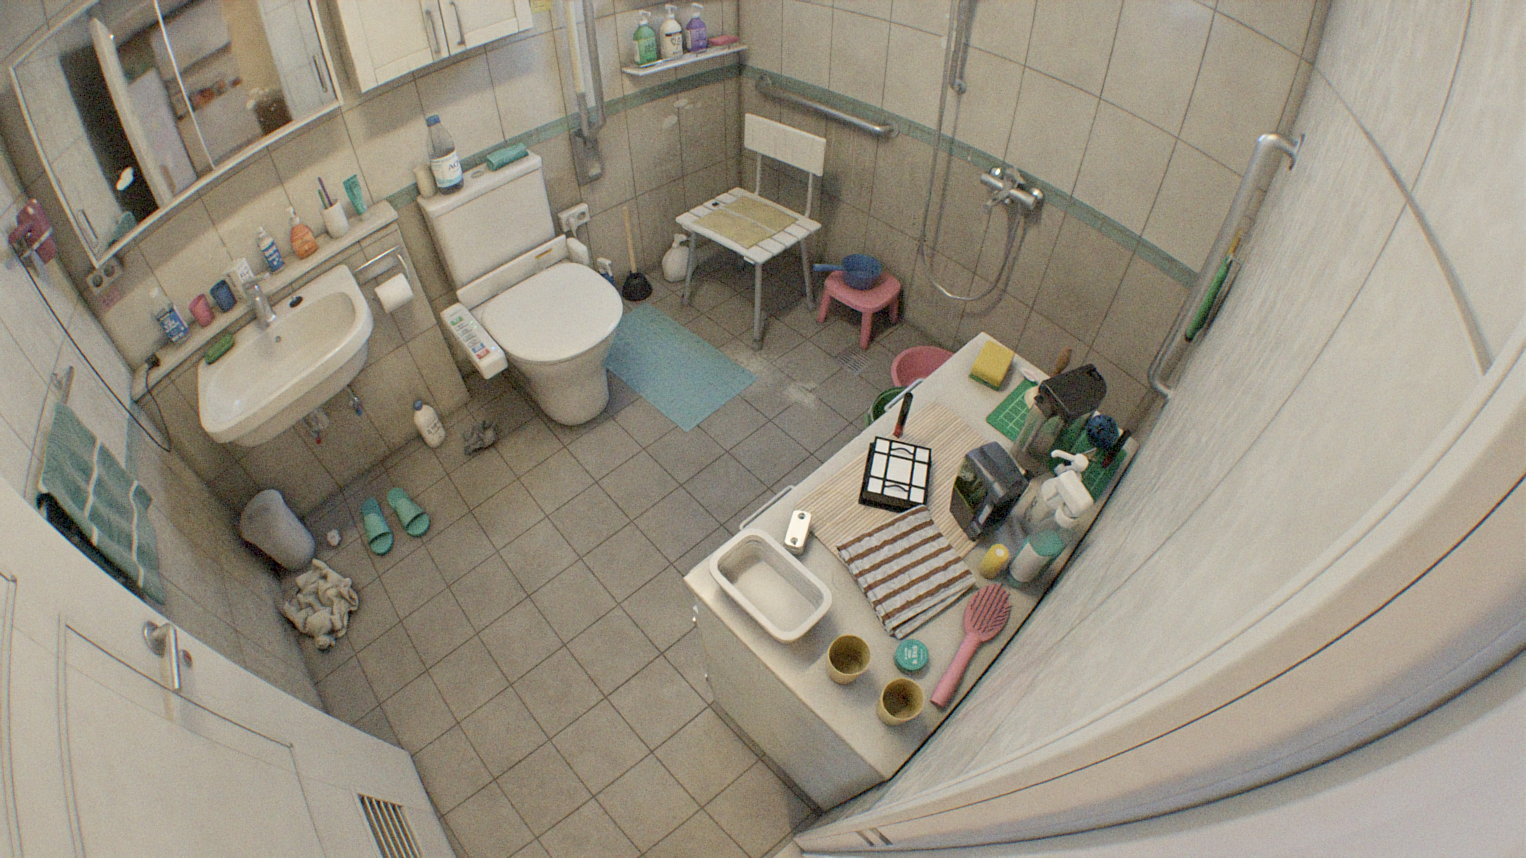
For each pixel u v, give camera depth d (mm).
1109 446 1031
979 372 1144
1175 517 315
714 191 2640
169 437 1200
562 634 1651
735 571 922
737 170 2649
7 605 278
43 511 500
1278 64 784
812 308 2471
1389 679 62
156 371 1182
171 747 502
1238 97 935
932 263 2145
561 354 1696
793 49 1983
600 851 1275
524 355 1702
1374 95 168
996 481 836
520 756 1425
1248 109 931
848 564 905
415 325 1842
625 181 2271
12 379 531
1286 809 85
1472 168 51
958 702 784
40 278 696
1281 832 87
